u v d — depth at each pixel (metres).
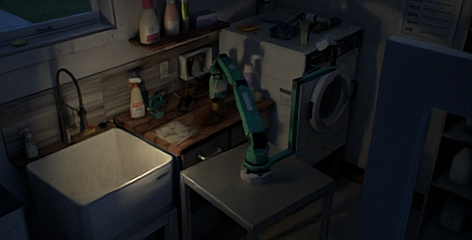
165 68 3.429
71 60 2.900
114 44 3.079
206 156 3.108
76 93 2.984
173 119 3.219
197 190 2.701
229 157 2.913
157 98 3.475
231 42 3.571
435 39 3.355
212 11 3.395
